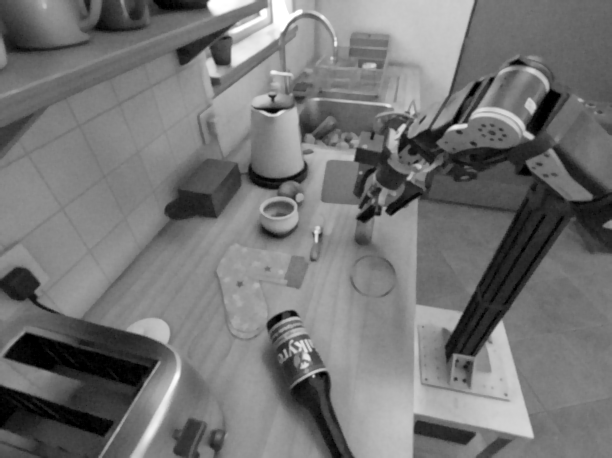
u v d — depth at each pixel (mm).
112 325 604
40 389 332
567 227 2170
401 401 503
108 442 297
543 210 534
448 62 1799
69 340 372
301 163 940
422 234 2123
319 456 450
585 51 1626
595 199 392
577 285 1807
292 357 490
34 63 326
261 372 538
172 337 585
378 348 569
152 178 742
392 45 1813
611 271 1882
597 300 1732
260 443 462
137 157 686
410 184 669
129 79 632
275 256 729
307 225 814
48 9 345
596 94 1729
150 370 346
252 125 861
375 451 454
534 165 393
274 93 823
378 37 1702
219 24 544
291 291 661
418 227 2174
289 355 493
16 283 457
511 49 1695
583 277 1850
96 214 609
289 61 1514
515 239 660
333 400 505
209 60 1037
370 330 595
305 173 955
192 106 844
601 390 1387
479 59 1758
